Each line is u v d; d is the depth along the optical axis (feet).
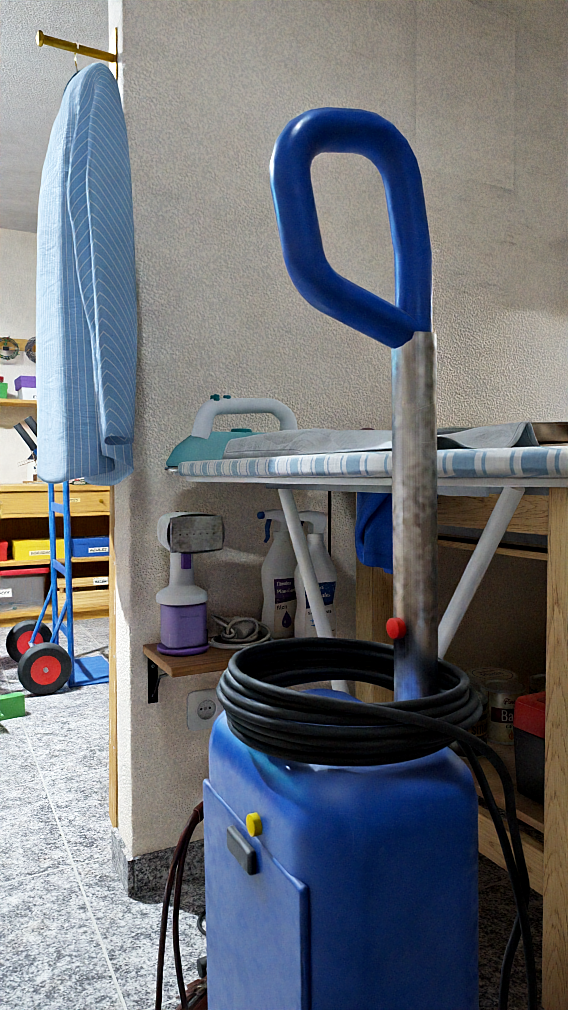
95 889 4.558
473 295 5.652
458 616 2.755
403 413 1.665
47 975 3.775
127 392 3.567
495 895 4.482
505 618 5.941
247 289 4.736
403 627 1.684
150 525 4.483
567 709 3.357
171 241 4.481
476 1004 1.452
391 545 3.914
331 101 4.984
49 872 4.754
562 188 6.071
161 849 4.595
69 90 3.881
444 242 5.497
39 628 9.960
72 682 8.878
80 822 5.437
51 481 4.415
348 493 5.168
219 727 1.720
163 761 4.580
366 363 5.200
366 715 1.348
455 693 1.468
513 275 5.844
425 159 5.383
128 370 3.586
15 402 12.832
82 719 7.731
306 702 1.371
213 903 1.726
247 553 4.806
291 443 3.106
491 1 5.630
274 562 4.604
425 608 1.678
